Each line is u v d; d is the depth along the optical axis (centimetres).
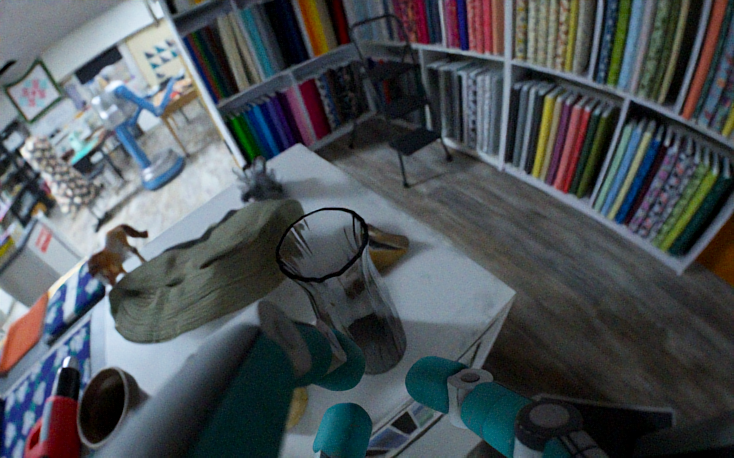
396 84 201.0
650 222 109.5
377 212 49.8
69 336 50.1
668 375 79.2
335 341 8.7
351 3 195.1
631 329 99.0
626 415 62.4
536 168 160.9
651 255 117.5
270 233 46.2
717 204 83.9
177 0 129.6
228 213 47.6
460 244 156.2
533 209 159.9
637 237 120.9
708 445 27.2
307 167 64.6
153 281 37.0
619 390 85.1
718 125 59.8
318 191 57.5
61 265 187.9
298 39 195.7
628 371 88.3
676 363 80.4
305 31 191.5
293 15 180.7
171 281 36.2
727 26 38.4
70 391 34.7
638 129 94.1
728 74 47.3
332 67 228.8
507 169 184.9
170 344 40.3
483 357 51.9
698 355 77.2
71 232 311.6
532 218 155.8
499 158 182.6
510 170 183.1
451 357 31.2
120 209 300.0
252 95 222.4
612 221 131.6
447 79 176.7
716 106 57.7
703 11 43.7
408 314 36.2
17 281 152.0
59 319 52.8
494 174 187.5
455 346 31.9
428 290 37.8
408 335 34.3
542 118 139.8
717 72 51.1
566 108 121.1
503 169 188.0
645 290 107.4
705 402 63.6
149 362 38.6
